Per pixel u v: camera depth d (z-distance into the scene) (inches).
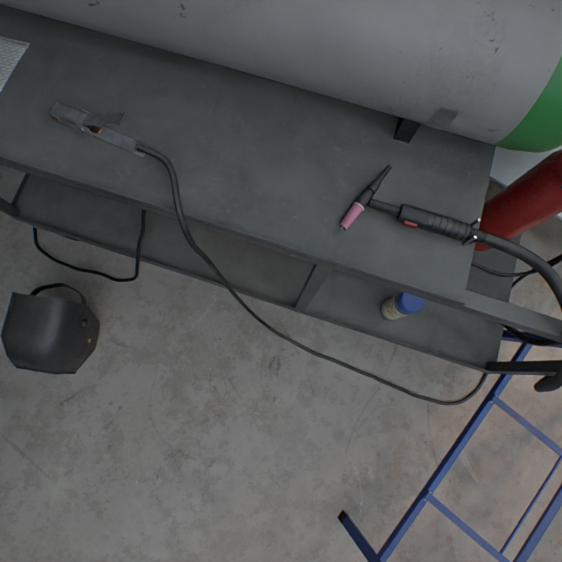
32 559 51.01
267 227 27.06
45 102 29.08
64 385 55.66
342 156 28.19
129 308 57.98
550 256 59.76
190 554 51.21
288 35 22.51
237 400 55.31
